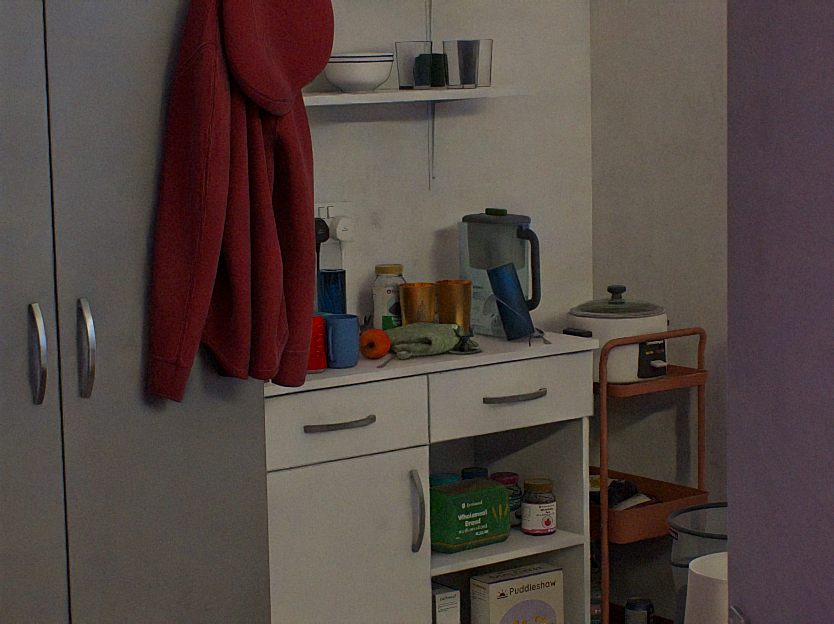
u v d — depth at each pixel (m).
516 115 4.773
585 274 4.944
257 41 3.478
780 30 1.510
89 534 3.530
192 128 3.484
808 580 1.484
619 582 4.988
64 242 3.451
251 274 3.571
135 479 3.574
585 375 4.419
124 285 3.526
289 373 3.684
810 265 1.452
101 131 3.473
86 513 3.523
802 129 1.461
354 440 4.071
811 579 1.476
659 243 4.773
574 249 4.916
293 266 3.632
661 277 4.778
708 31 4.591
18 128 3.383
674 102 4.692
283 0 3.522
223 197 3.460
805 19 1.445
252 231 3.551
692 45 4.632
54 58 3.410
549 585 4.482
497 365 4.271
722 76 4.571
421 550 4.196
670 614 4.863
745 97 1.617
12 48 3.364
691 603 2.758
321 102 4.180
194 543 3.657
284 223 3.624
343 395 4.045
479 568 4.771
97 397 3.515
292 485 3.992
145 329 3.559
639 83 4.773
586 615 4.507
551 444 4.535
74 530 3.512
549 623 4.492
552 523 4.492
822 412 1.435
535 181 4.825
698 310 4.697
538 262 4.409
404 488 4.156
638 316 4.537
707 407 4.705
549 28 4.808
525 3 4.758
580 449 4.463
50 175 3.432
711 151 4.619
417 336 4.236
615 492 4.678
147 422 3.578
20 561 3.457
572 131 4.879
